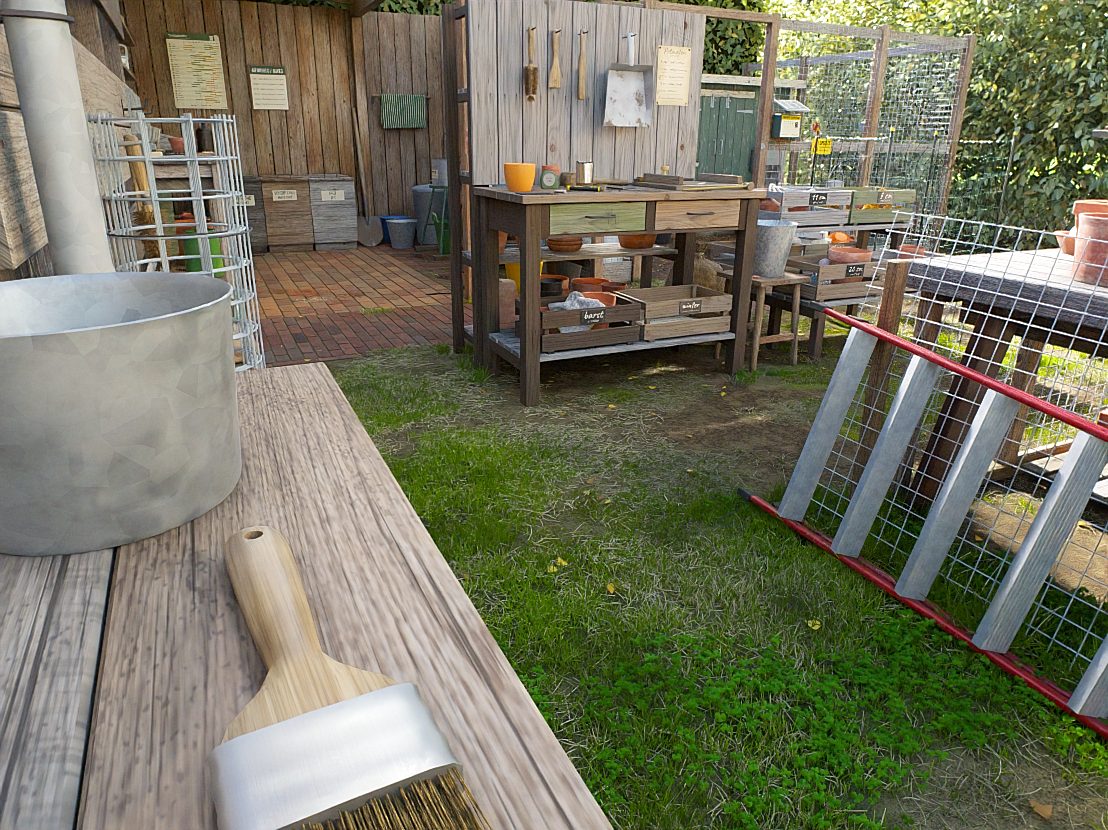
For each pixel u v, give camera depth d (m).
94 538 0.320
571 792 0.208
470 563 1.816
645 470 2.359
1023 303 1.651
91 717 0.239
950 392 1.908
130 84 6.202
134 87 6.220
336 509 0.363
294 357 3.527
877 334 1.805
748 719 1.317
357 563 0.318
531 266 2.732
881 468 1.756
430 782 0.194
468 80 2.943
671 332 3.125
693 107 3.363
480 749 0.222
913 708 1.364
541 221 2.697
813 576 1.768
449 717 0.234
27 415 0.292
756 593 1.732
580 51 3.018
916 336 1.990
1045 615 1.636
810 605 1.652
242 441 0.443
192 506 0.347
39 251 3.686
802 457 1.954
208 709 0.235
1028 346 2.195
